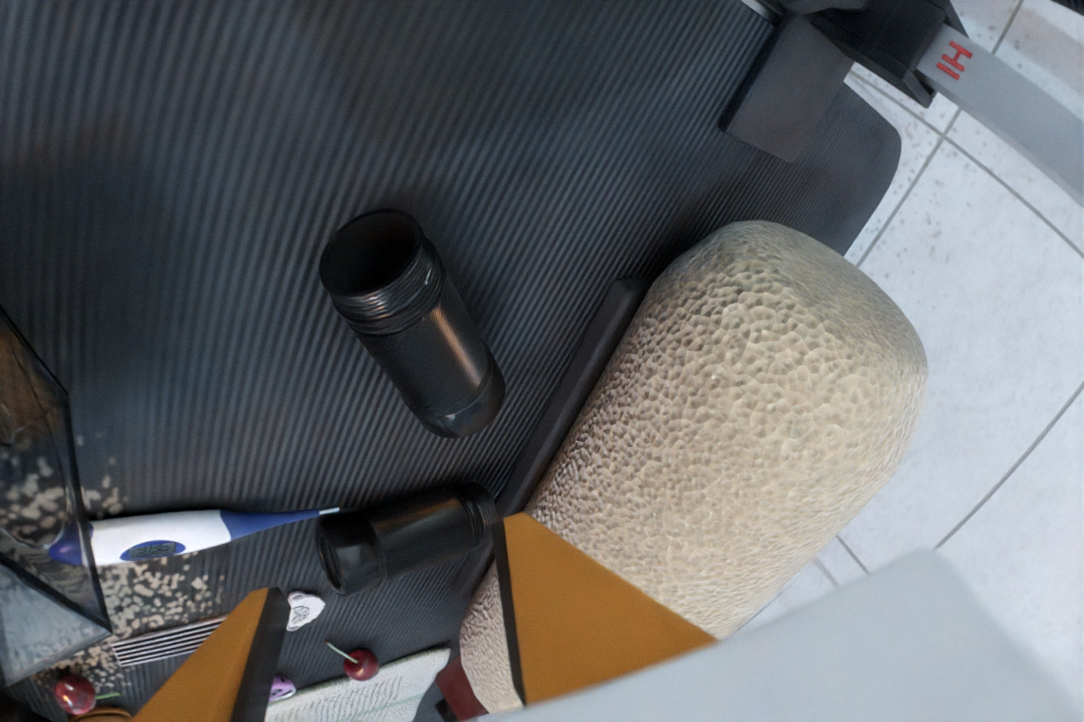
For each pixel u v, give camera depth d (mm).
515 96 180
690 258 248
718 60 213
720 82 222
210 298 168
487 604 354
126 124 120
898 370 207
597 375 294
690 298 232
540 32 168
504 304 244
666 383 232
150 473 196
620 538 258
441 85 164
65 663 233
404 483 291
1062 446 363
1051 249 364
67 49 99
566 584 71
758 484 217
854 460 209
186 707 63
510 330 257
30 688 229
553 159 206
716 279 226
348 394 229
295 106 145
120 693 275
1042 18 338
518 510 349
